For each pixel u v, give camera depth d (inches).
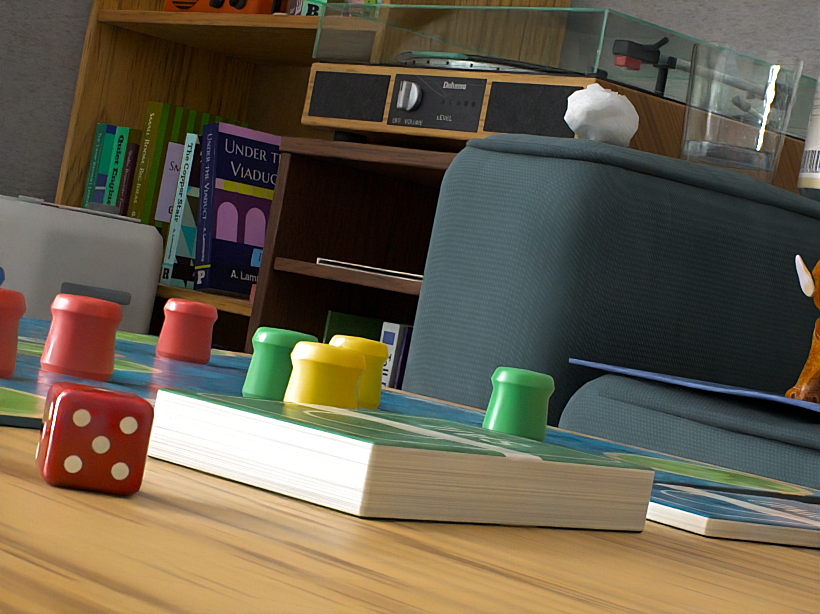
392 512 13.91
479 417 27.11
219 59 111.87
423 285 51.59
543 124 73.66
